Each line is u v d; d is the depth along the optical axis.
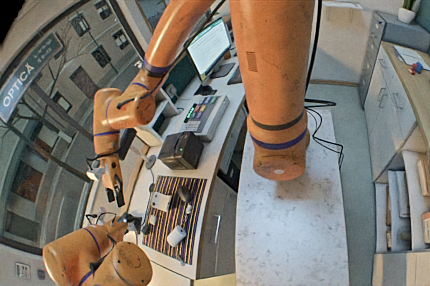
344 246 0.613
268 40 0.179
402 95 0.818
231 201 0.932
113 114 0.216
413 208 0.789
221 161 0.793
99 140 0.217
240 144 1.401
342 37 1.396
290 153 0.450
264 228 0.638
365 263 1.253
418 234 0.738
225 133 0.796
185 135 0.637
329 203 0.675
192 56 0.685
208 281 1.165
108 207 1.014
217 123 0.803
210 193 0.694
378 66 1.171
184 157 0.615
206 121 0.749
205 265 0.636
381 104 1.187
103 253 0.187
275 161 0.454
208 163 0.731
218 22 0.768
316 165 0.737
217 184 0.771
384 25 0.895
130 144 0.554
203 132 0.723
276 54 0.204
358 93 1.969
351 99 1.919
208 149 0.761
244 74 0.246
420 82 0.781
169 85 0.809
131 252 0.183
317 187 0.700
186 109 0.758
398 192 1.081
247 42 0.181
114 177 0.283
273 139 0.386
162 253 0.558
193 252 0.575
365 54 1.561
